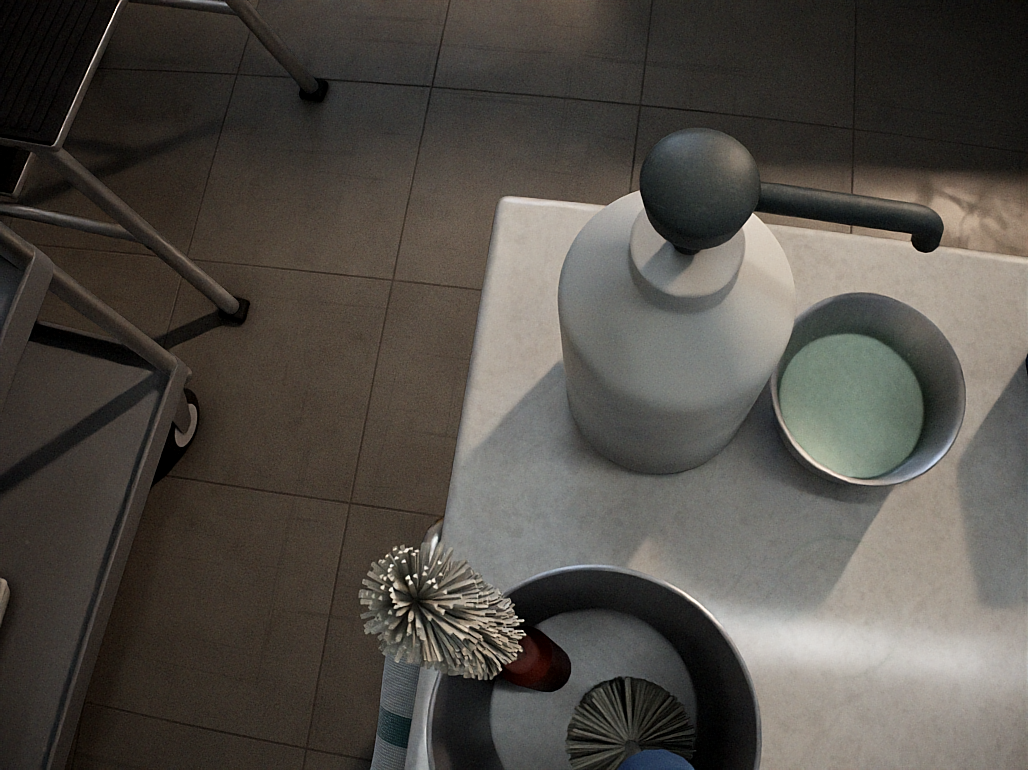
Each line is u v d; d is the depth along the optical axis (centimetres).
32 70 102.2
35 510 121.4
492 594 20.9
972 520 40.0
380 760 50.8
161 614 131.7
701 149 24.5
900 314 39.7
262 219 147.3
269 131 151.6
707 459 40.7
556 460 42.0
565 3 154.2
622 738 31.0
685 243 25.1
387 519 133.2
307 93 151.3
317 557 132.4
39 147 100.4
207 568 133.1
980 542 39.7
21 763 112.6
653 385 30.7
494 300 44.2
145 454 120.1
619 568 27.7
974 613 38.9
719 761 31.6
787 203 24.6
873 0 150.6
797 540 40.3
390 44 154.4
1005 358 41.8
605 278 30.5
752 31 150.3
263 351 141.3
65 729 112.3
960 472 40.6
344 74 153.5
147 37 158.9
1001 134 142.5
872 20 149.5
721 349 30.0
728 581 40.1
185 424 132.7
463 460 42.3
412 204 146.0
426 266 143.1
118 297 145.6
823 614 39.4
